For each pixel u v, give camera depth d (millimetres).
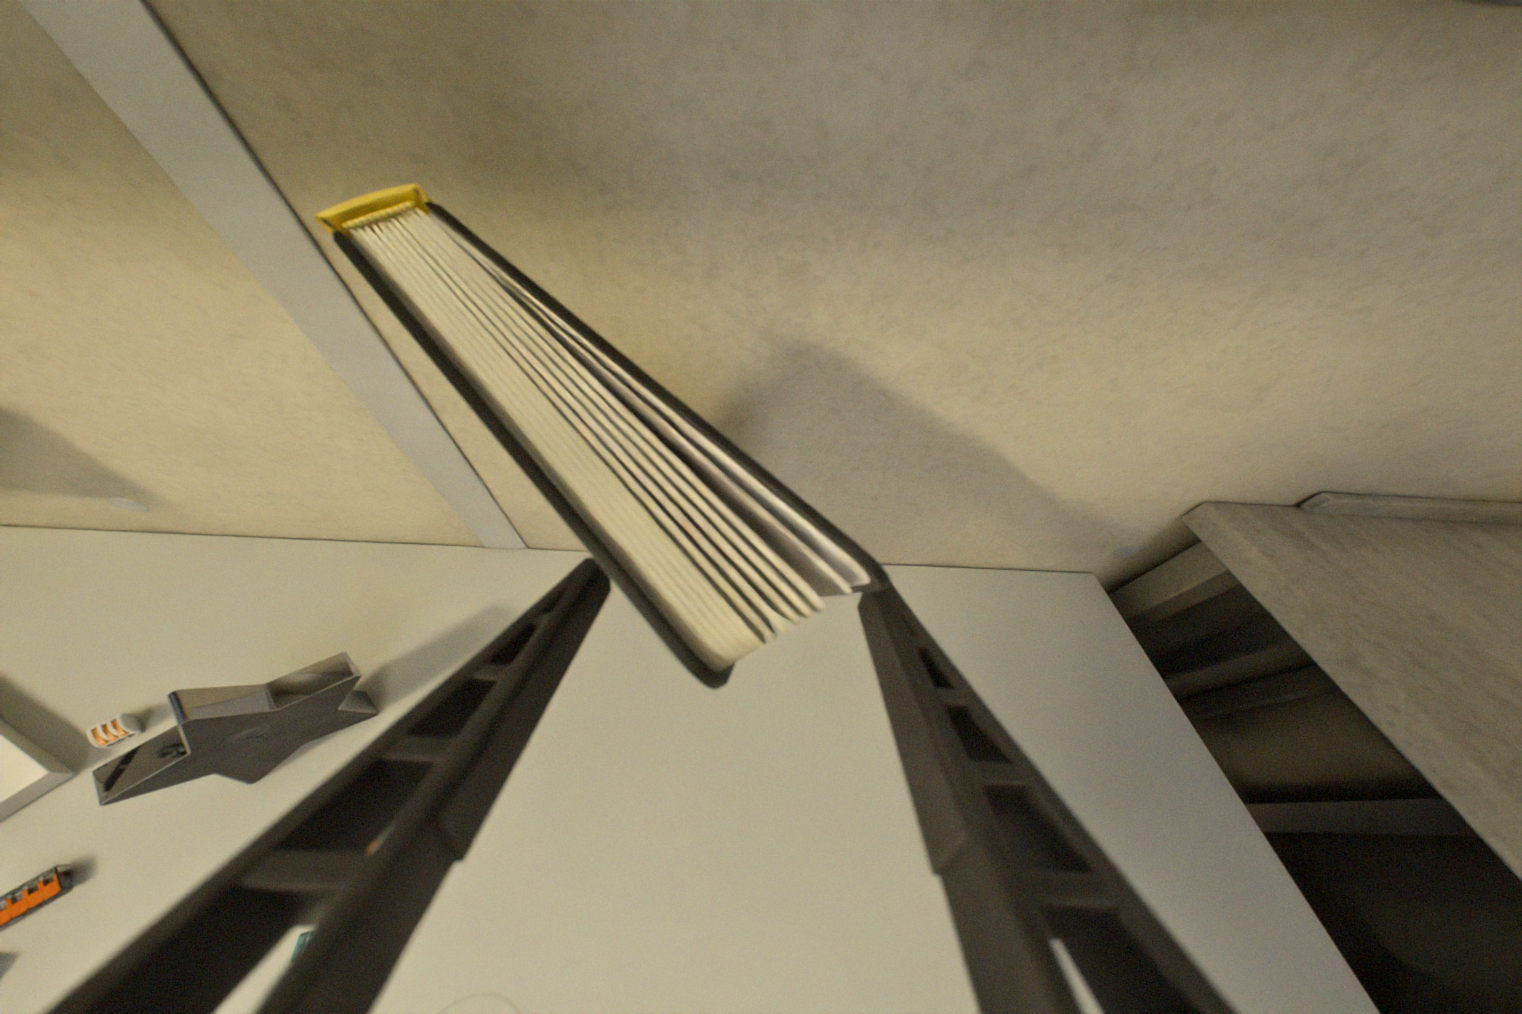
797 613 105
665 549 84
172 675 346
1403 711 261
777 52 164
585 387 95
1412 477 360
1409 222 208
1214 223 209
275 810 290
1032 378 283
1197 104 175
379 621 392
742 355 271
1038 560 479
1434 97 173
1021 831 59
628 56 165
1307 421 311
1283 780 826
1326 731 773
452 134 185
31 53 166
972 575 482
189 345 269
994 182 197
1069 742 359
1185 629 644
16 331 262
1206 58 164
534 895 269
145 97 174
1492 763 234
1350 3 153
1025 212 206
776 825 304
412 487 383
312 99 176
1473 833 582
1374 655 279
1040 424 316
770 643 404
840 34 160
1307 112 177
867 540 448
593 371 110
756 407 305
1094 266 226
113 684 338
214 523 434
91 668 346
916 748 67
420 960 246
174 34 162
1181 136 183
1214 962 269
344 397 302
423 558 445
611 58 166
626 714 350
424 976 242
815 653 400
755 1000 244
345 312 248
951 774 58
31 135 186
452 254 105
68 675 341
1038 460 347
